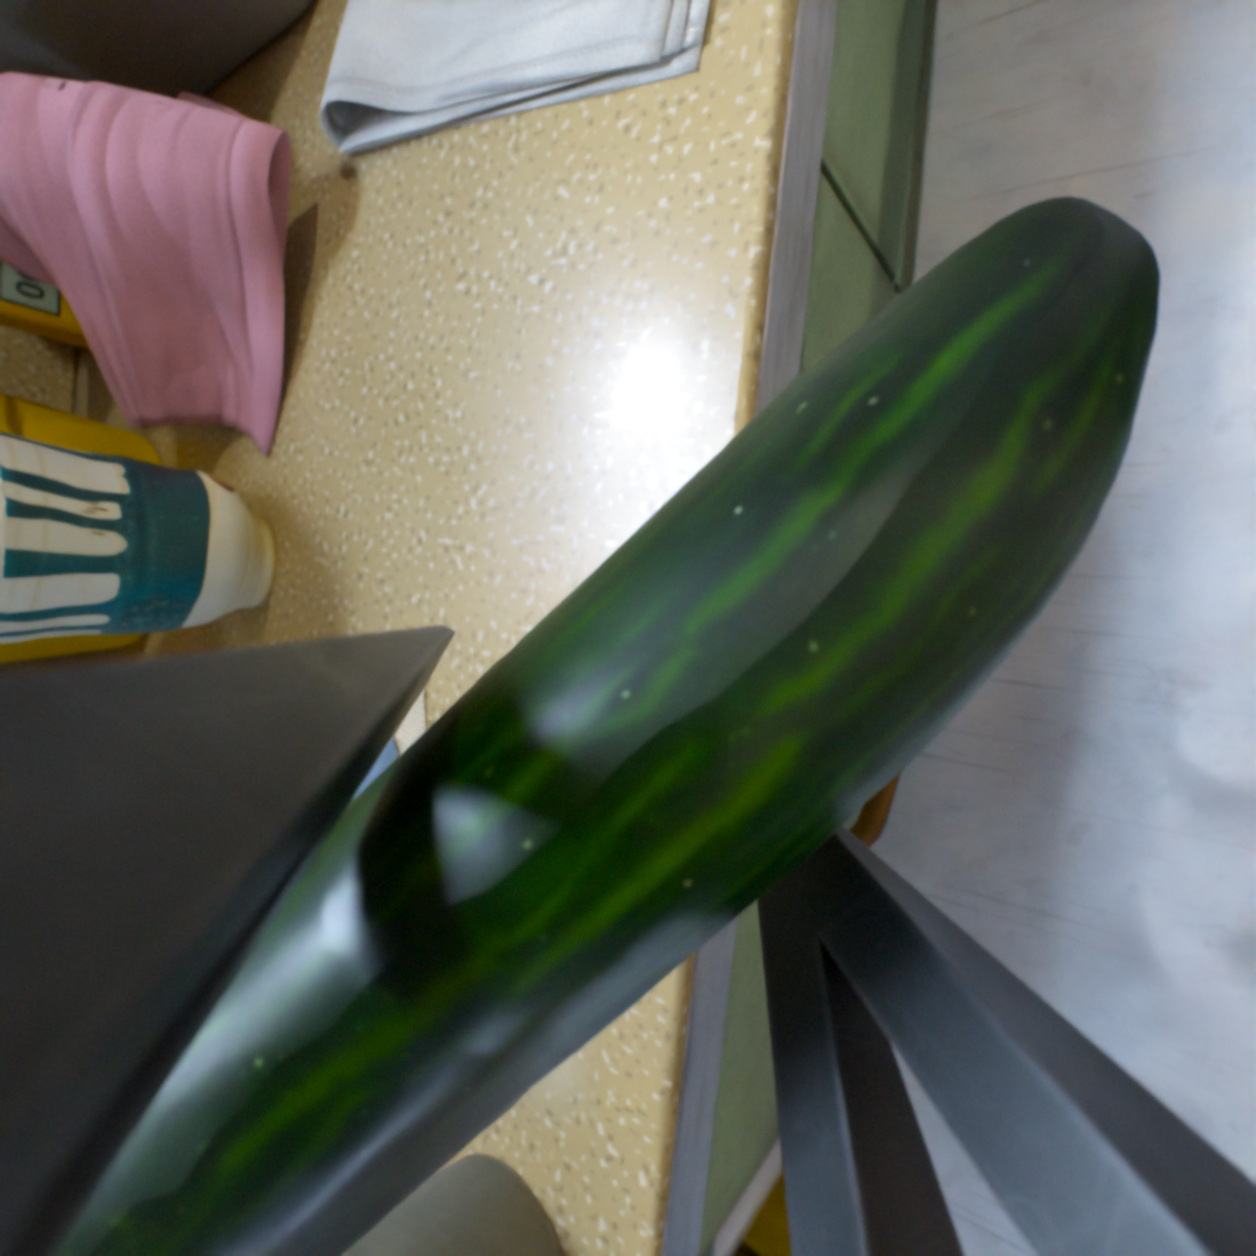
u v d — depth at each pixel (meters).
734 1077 0.279
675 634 0.057
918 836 0.284
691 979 0.189
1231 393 0.228
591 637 0.061
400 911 0.057
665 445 0.192
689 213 0.189
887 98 0.299
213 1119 0.058
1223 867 0.228
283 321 0.294
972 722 0.273
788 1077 0.069
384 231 0.270
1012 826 0.264
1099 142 0.251
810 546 0.056
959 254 0.071
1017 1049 0.051
